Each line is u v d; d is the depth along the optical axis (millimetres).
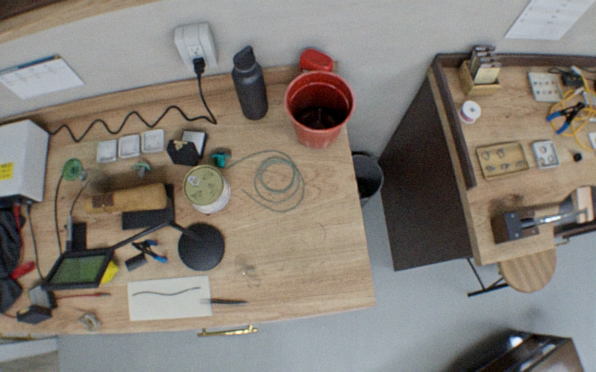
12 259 819
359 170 1758
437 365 1627
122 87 910
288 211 911
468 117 953
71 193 906
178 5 673
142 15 676
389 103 1248
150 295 838
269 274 867
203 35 726
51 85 814
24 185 805
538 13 797
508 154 949
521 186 926
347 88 840
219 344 1635
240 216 904
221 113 982
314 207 916
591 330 1669
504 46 951
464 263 1774
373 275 1750
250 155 946
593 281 1751
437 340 1663
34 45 665
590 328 1673
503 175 919
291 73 971
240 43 833
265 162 945
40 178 882
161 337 1631
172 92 963
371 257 1774
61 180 915
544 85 1024
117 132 954
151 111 980
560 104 1010
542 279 1265
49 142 947
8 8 424
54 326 802
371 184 1758
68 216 841
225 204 911
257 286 858
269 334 1658
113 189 913
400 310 1704
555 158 948
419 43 918
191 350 1621
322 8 754
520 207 909
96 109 962
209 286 853
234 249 881
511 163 941
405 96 1210
